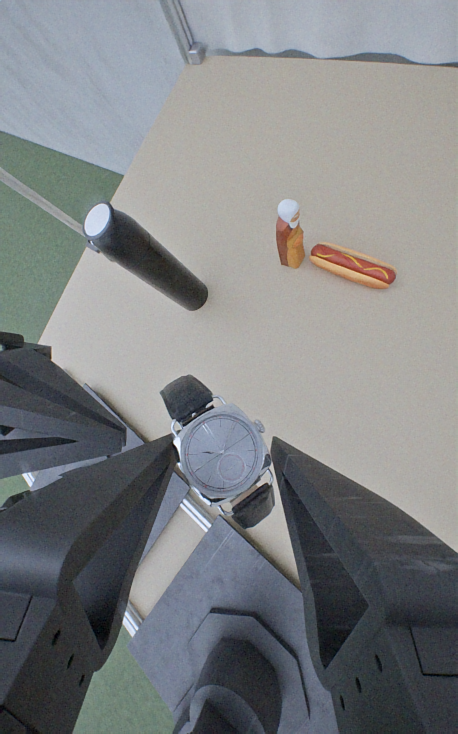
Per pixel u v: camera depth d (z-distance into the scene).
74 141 1.895
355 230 0.429
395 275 0.375
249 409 0.468
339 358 0.418
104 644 0.062
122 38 0.780
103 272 0.662
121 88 1.013
